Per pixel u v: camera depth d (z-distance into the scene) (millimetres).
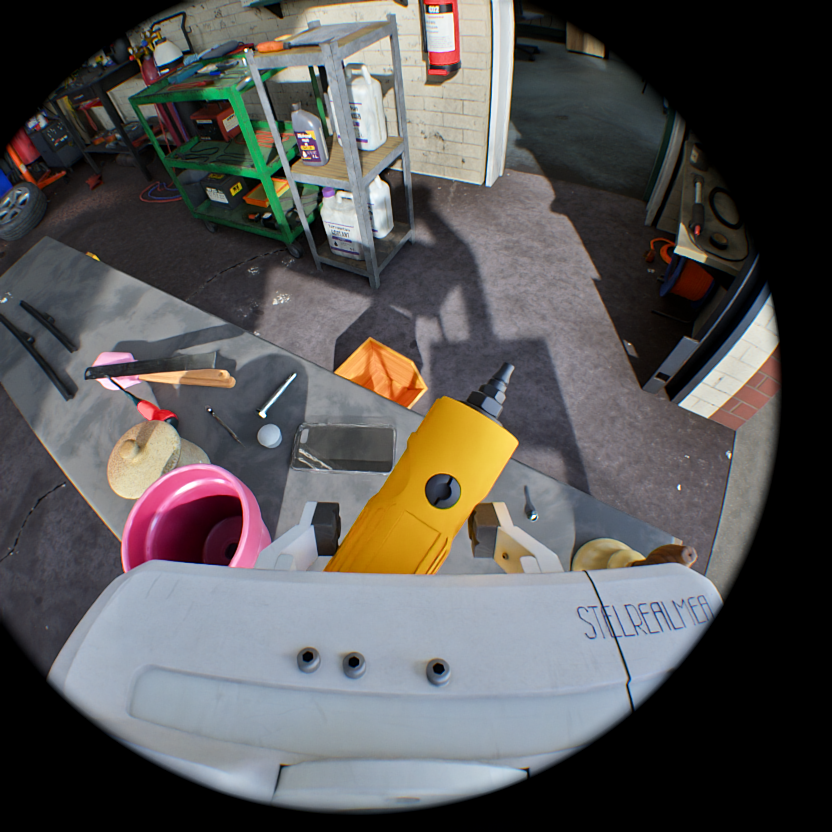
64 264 937
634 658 79
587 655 83
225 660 91
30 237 2941
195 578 117
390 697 82
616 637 86
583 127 2217
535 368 1346
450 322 1530
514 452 1199
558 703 75
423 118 1882
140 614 104
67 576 1233
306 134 1285
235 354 627
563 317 1442
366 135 1333
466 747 70
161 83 1618
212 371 589
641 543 371
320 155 1346
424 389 1285
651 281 1457
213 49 1838
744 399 967
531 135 2239
